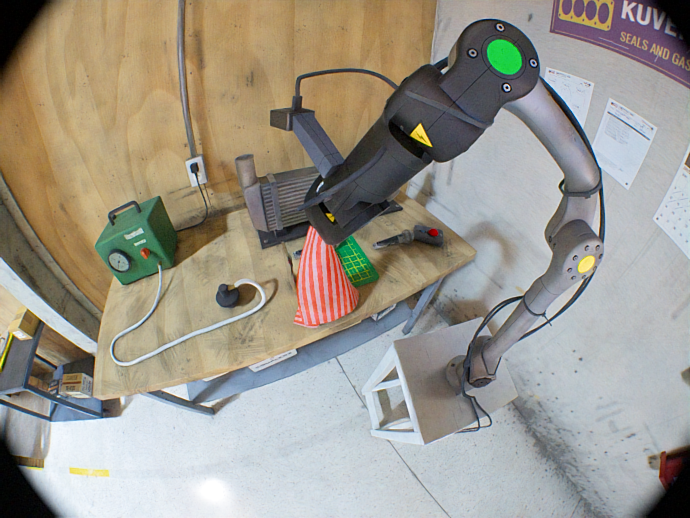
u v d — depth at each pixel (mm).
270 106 686
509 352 967
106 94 234
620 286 347
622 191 288
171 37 266
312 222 316
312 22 483
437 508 485
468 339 534
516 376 916
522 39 55
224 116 613
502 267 946
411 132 147
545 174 595
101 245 349
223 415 848
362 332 1149
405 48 710
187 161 597
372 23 562
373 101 880
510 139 683
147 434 548
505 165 763
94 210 432
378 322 1202
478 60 80
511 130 658
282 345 461
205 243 693
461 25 533
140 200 585
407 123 140
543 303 207
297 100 205
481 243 1040
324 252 363
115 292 452
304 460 742
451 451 769
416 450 803
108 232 381
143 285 507
